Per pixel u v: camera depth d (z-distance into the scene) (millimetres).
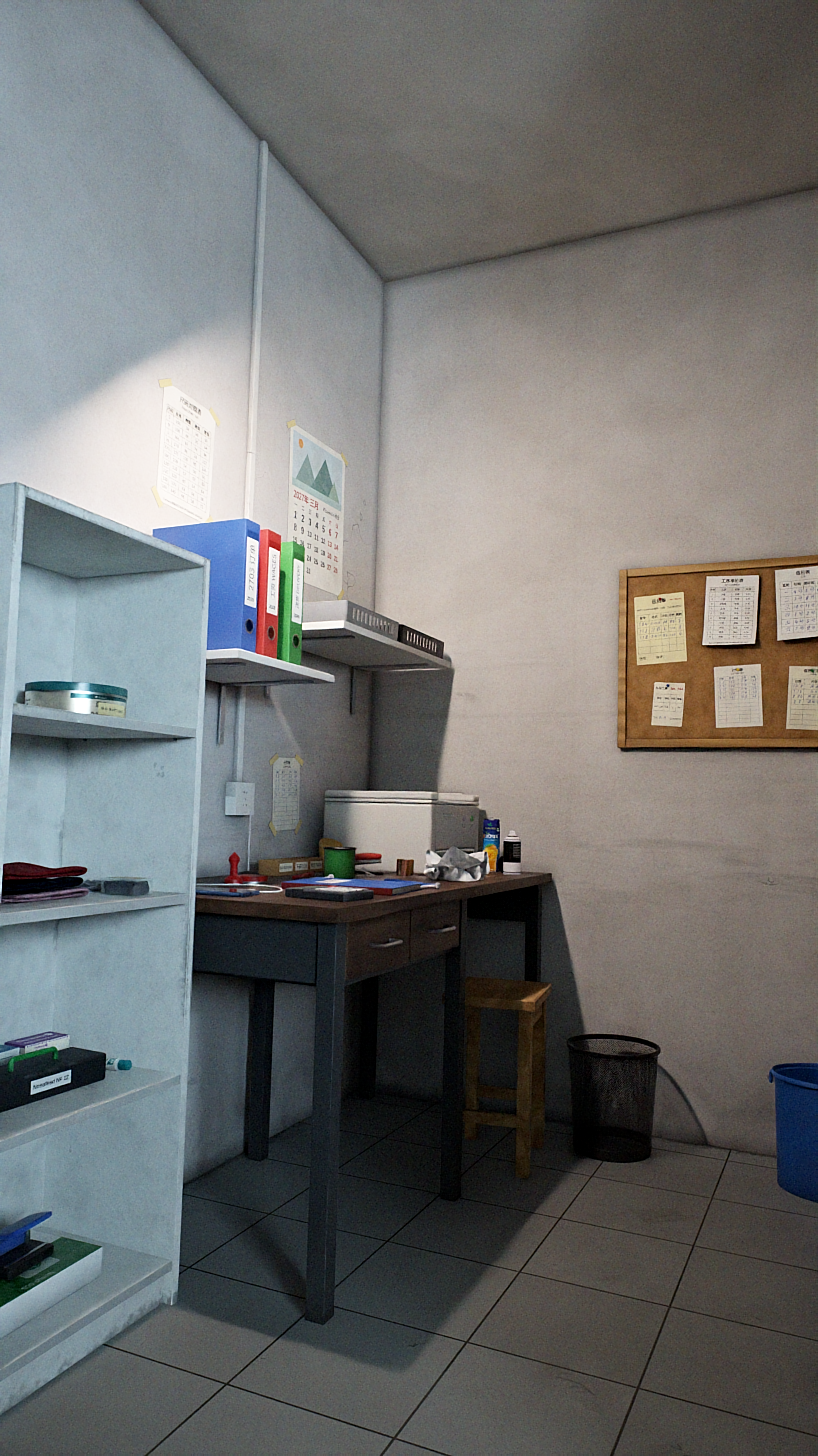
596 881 3015
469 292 3367
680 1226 2257
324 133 2740
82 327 2131
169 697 1961
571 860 3053
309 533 3007
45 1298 1649
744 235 2994
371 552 3393
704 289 3031
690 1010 2869
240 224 2684
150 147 2343
